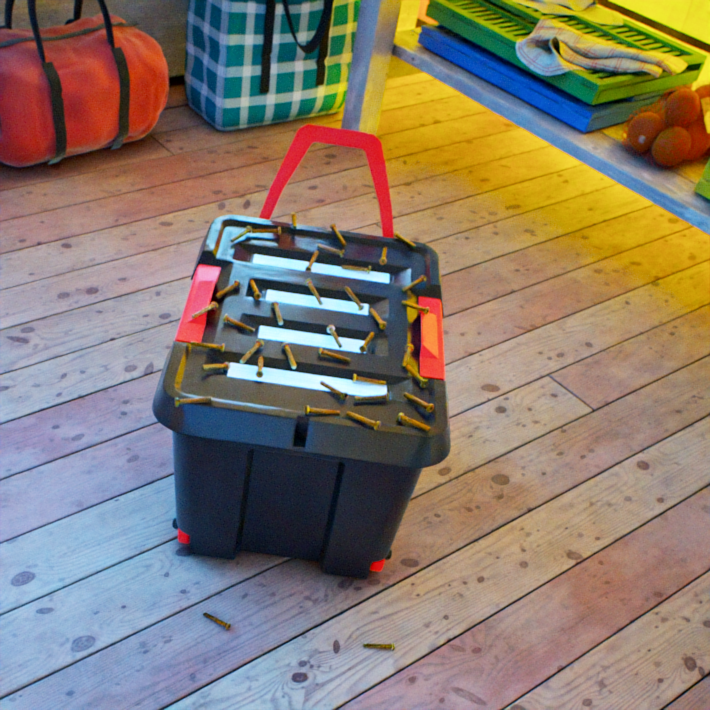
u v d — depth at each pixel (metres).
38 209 1.777
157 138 2.047
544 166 2.157
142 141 2.030
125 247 1.713
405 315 1.120
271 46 1.995
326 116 2.228
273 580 1.185
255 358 1.031
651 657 1.162
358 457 0.968
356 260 1.200
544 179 2.109
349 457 0.969
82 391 1.409
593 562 1.268
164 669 1.073
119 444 1.335
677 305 1.777
